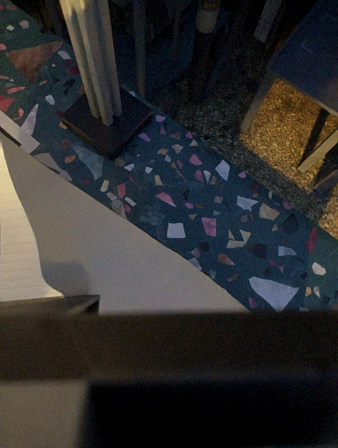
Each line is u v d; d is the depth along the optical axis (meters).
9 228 0.263
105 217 0.189
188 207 0.281
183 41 1.061
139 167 0.286
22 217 0.263
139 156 0.289
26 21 0.314
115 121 0.282
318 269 0.276
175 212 0.279
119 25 1.048
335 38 0.913
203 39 0.756
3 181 0.261
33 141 0.285
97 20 0.192
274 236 0.280
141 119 0.284
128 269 0.173
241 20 0.992
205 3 0.670
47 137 0.287
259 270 0.272
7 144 0.178
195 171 0.289
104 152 0.278
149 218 0.276
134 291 0.166
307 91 0.863
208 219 0.279
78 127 0.278
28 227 0.263
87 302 0.080
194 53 0.808
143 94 0.905
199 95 0.970
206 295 0.191
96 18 0.191
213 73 1.112
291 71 0.875
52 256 0.114
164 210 0.278
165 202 0.280
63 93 0.298
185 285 0.188
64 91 0.299
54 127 0.290
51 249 0.117
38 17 0.982
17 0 0.891
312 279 0.273
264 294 0.267
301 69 0.879
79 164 0.283
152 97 1.003
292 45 0.896
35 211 0.131
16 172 0.151
